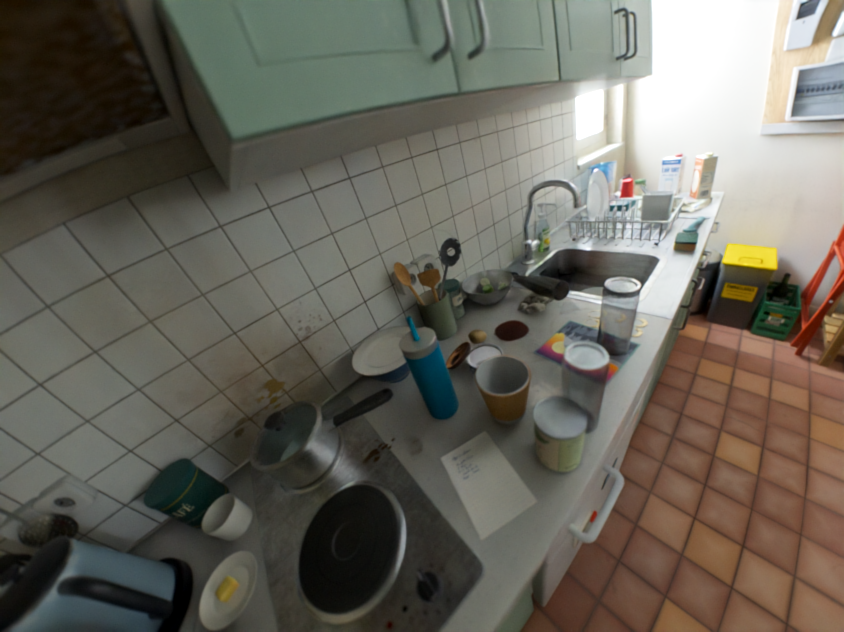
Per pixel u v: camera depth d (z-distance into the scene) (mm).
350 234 625
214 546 449
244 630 329
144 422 460
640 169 1608
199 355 494
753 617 589
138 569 345
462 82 346
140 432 459
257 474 561
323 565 369
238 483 559
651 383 947
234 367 541
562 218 1271
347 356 713
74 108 208
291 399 643
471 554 341
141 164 372
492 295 787
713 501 865
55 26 123
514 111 857
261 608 350
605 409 456
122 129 291
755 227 1306
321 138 331
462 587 314
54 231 322
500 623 285
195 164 417
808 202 1066
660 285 692
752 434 982
